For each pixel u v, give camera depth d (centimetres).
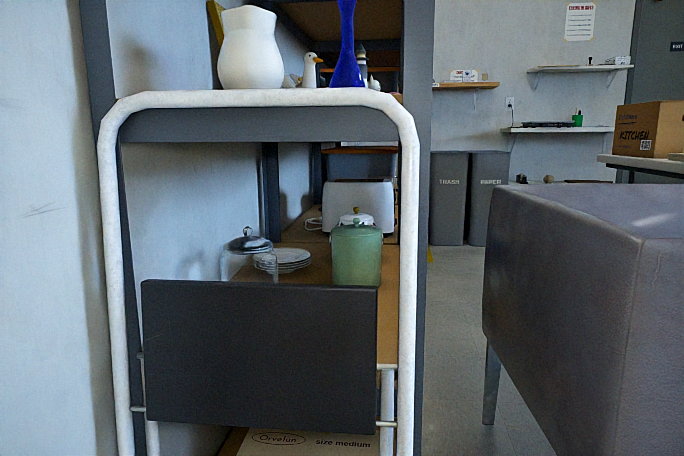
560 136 382.4
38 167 55.3
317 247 141.6
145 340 63.0
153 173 81.4
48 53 56.5
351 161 233.2
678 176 192.7
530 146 386.6
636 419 62.6
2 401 50.7
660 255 58.9
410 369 59.4
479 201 348.4
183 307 61.9
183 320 62.1
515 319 101.6
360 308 59.2
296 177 197.8
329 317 59.8
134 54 75.0
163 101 58.2
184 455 95.3
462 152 375.9
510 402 150.1
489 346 133.2
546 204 90.6
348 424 61.1
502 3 367.0
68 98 60.1
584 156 383.5
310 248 140.4
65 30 59.4
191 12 95.3
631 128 235.2
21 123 52.6
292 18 172.2
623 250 61.9
